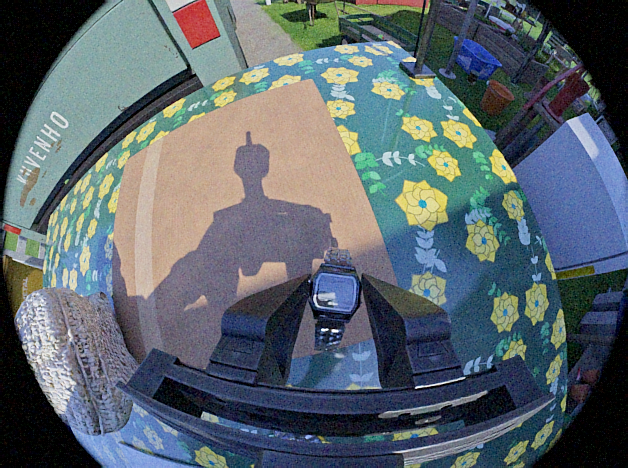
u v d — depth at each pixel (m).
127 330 0.218
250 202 0.253
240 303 0.080
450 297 0.202
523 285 0.191
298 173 0.258
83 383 0.088
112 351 0.165
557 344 0.152
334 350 0.122
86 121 0.352
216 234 0.245
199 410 0.060
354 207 0.238
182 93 0.509
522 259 0.200
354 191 0.244
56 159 0.352
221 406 0.060
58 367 0.067
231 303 0.220
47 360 0.061
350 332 0.201
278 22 2.062
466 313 0.195
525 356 0.162
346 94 0.300
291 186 0.253
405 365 0.059
